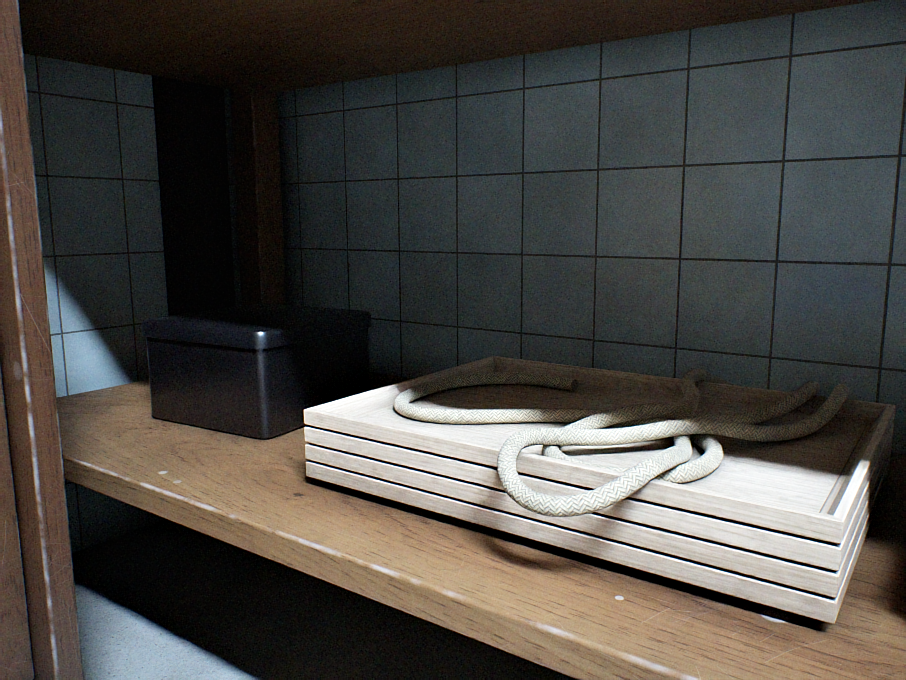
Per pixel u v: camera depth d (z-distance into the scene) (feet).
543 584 1.454
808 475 1.585
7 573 1.837
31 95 2.925
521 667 2.404
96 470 2.159
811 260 2.388
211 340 2.443
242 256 3.708
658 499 1.411
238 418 2.448
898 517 1.771
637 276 2.737
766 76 2.390
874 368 2.325
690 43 2.514
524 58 2.884
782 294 2.453
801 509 1.275
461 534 1.687
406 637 2.580
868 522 1.626
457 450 1.681
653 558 1.434
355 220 3.516
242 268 3.720
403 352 3.454
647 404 1.887
